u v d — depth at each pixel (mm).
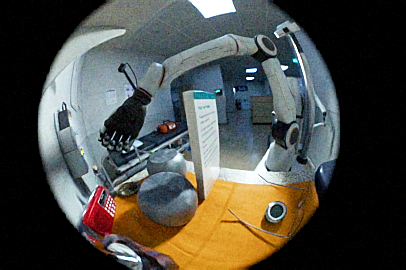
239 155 1729
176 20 889
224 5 457
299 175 108
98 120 1130
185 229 101
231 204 138
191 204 113
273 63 184
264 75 4501
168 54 2196
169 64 234
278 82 205
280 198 93
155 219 89
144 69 1835
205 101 154
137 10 67
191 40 1639
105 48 893
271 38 925
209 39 1611
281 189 112
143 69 1812
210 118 172
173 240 77
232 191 171
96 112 1087
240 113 6513
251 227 71
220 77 3541
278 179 145
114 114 222
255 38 165
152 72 238
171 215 92
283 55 1415
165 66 249
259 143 1948
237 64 3294
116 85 1355
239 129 3218
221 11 623
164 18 781
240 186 178
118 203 145
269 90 5130
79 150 173
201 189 161
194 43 1788
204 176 154
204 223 110
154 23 850
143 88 239
